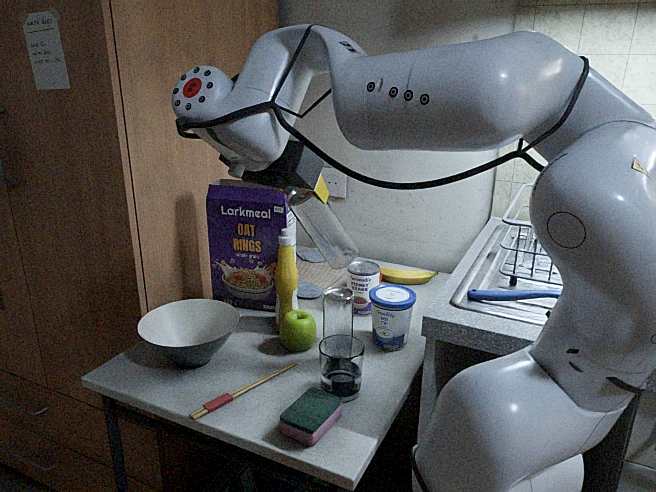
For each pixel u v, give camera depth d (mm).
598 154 351
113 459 1035
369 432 833
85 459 1433
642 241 322
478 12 1229
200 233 1277
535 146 483
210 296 1356
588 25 1134
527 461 399
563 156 368
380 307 1029
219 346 963
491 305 878
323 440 815
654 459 784
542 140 460
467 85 378
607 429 436
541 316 844
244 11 1291
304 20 1423
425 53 414
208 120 566
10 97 1113
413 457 502
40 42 1024
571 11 1140
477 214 1377
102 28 946
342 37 500
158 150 1107
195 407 886
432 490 475
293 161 684
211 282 1226
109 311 1189
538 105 395
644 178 341
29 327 1355
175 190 1174
